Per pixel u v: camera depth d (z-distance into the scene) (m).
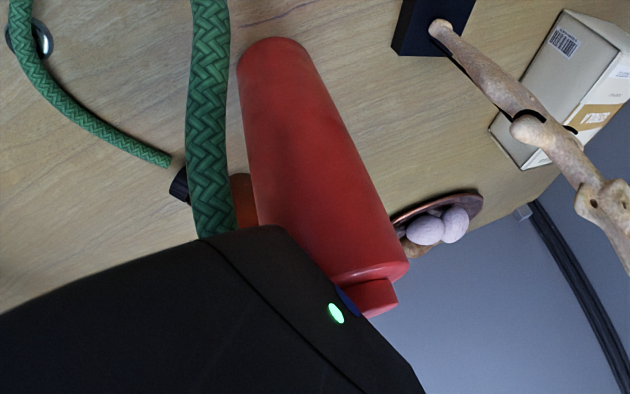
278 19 0.150
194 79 0.069
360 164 0.112
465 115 0.281
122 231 0.280
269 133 0.114
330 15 0.156
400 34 0.170
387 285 0.091
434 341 0.650
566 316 0.575
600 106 0.201
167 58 0.148
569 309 0.580
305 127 0.110
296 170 0.099
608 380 0.465
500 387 0.551
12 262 0.258
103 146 0.183
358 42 0.178
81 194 0.214
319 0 0.146
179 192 0.211
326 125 0.115
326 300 0.051
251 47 0.156
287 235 0.061
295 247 0.059
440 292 0.704
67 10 0.103
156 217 0.279
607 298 0.507
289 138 0.108
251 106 0.131
